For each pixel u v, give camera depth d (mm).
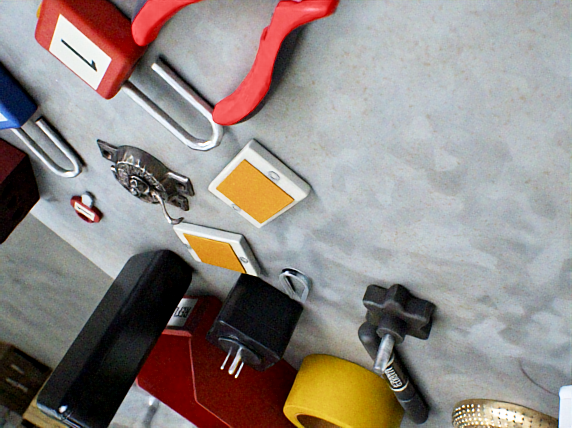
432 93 190
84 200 410
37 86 312
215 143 260
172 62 240
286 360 512
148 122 289
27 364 10063
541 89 170
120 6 227
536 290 253
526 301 263
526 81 170
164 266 409
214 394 449
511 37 161
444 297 294
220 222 344
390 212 256
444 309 305
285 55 192
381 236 275
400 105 201
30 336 7814
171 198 335
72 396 353
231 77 231
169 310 407
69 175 369
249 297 377
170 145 297
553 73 164
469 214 232
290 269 350
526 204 212
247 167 265
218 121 237
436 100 192
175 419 5132
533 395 339
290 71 212
